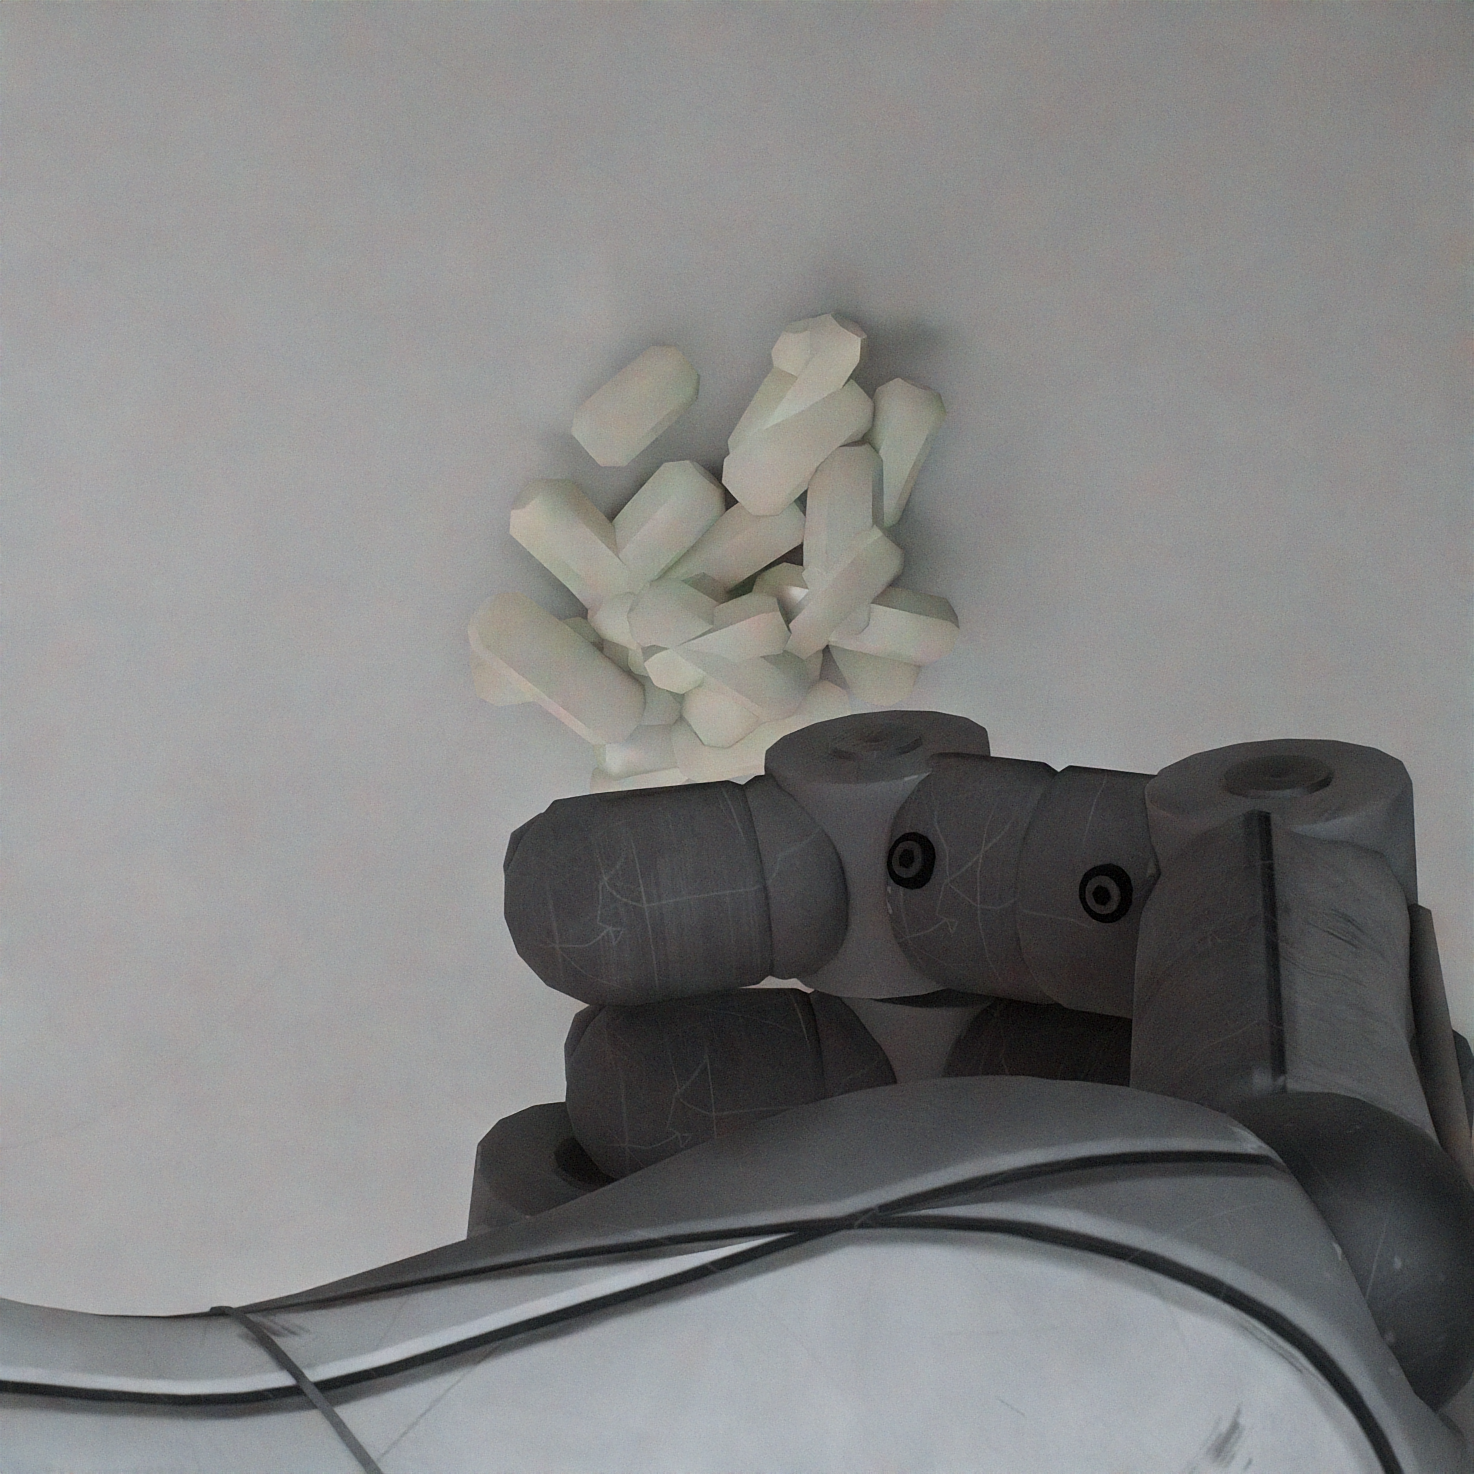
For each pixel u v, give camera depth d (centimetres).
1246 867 18.3
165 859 38.4
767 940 21.1
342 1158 40.2
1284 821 19.1
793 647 37.2
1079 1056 21.4
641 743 38.0
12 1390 11.8
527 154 36.4
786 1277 13.2
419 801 38.8
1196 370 38.8
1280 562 39.9
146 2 35.0
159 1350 12.5
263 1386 12.4
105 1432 11.8
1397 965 18.1
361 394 37.0
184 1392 12.2
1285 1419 13.8
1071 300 38.2
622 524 37.4
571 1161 22.5
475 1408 12.5
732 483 36.8
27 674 37.4
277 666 37.9
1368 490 39.7
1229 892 18.0
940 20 36.8
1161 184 37.9
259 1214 40.2
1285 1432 13.8
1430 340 39.2
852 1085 22.0
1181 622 39.9
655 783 38.4
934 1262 13.3
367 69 35.8
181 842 38.4
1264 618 40.1
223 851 38.6
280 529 37.4
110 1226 39.9
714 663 36.8
